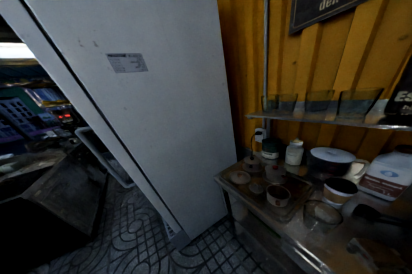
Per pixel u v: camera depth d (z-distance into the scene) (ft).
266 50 1.802
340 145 1.713
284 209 1.287
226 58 2.547
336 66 1.407
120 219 4.027
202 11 1.433
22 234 2.510
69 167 4.015
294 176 1.678
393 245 0.919
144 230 3.560
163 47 1.354
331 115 1.228
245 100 2.659
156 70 1.393
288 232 1.098
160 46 1.337
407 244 0.912
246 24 1.888
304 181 1.583
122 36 1.158
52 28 0.944
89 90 1.165
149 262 2.835
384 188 1.194
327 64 1.456
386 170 1.131
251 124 2.750
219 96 1.959
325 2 1.216
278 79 1.913
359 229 1.041
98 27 1.062
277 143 1.997
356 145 1.582
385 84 1.209
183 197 2.304
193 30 1.451
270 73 1.940
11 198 2.296
